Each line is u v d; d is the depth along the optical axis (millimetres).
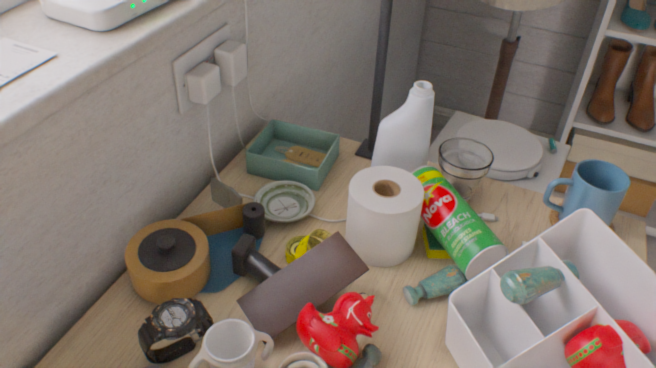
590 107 1849
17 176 583
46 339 694
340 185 945
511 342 652
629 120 1820
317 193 927
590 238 650
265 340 637
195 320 652
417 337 716
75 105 632
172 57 774
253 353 609
